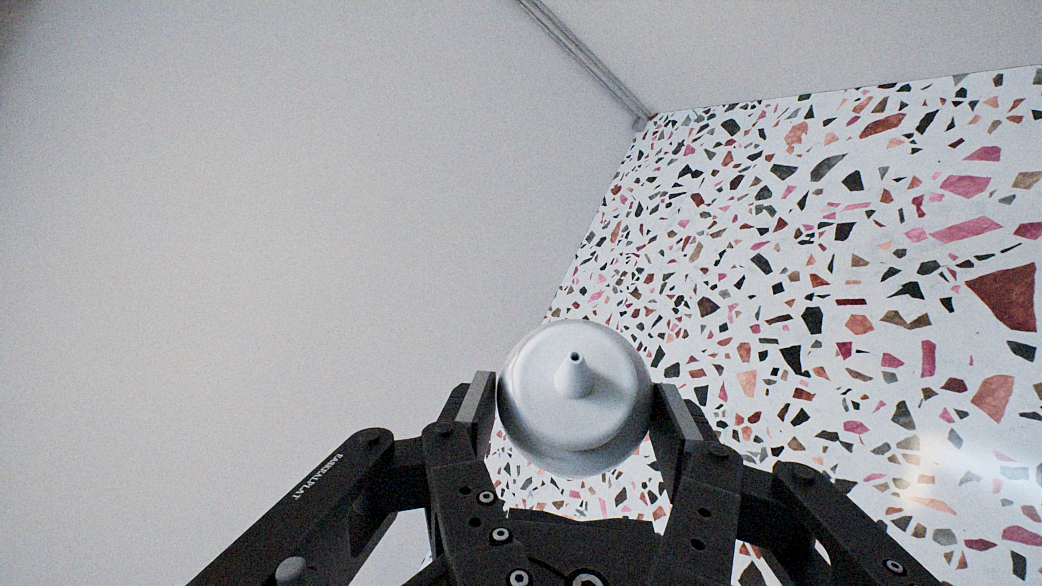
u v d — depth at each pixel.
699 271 0.646
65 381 0.546
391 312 0.729
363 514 0.116
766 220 0.596
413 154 0.684
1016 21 0.409
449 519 0.084
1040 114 0.420
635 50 0.709
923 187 0.471
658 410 0.149
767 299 0.554
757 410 0.513
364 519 0.115
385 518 0.116
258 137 0.582
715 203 0.671
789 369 0.504
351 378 0.723
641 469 0.597
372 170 0.661
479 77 0.705
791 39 0.546
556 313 0.862
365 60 0.621
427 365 0.785
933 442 0.391
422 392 0.793
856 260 0.494
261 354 0.648
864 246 0.493
